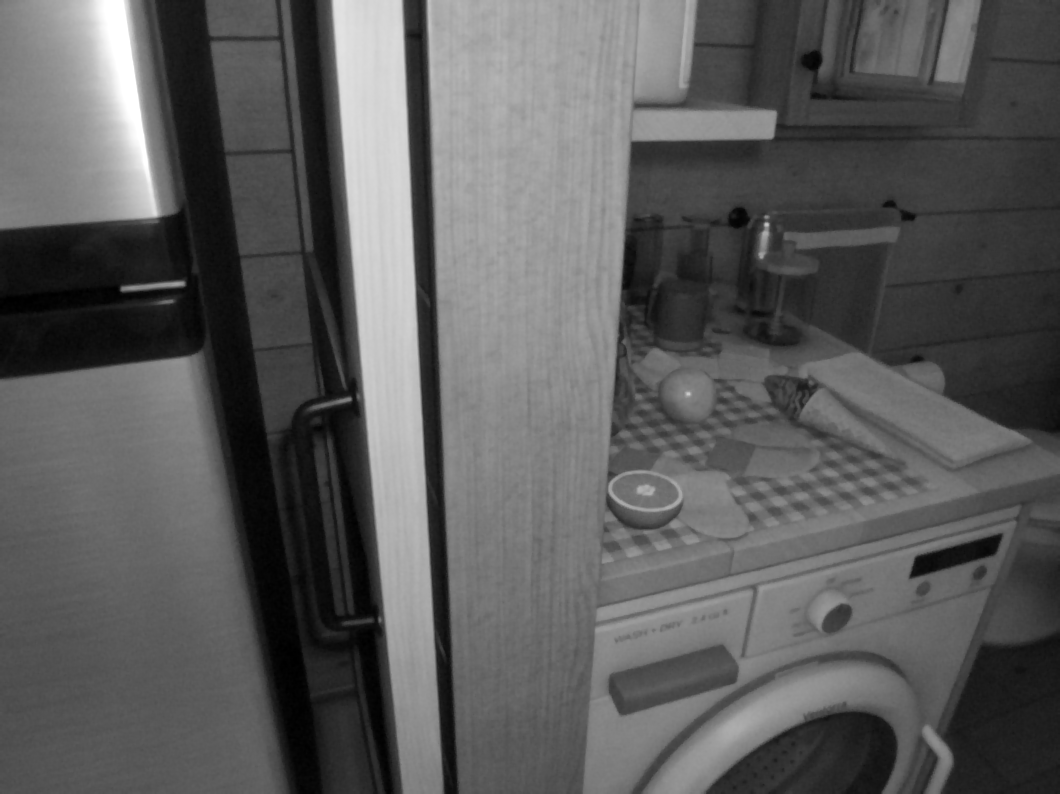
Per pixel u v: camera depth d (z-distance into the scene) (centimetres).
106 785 58.8
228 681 58.7
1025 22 153.2
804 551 75.6
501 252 47.2
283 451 139.0
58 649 52.3
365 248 42.8
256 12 108.1
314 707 165.1
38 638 51.5
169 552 52.3
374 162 40.9
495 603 59.4
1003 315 188.6
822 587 82.6
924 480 83.7
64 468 47.2
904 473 85.1
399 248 43.4
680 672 77.2
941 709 105.3
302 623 156.7
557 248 48.4
